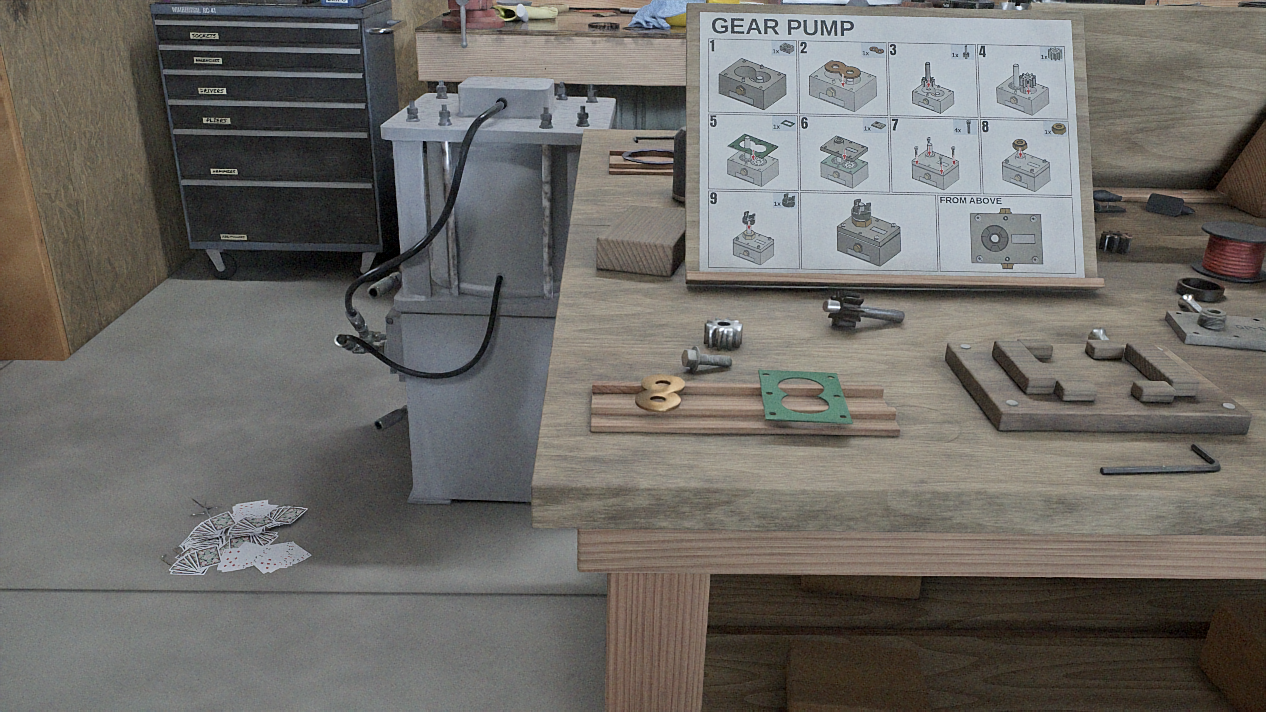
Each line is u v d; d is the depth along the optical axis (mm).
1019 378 812
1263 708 1350
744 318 992
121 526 2146
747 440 758
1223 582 1683
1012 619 1580
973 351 881
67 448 2451
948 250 1079
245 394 2747
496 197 2004
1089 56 1300
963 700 1411
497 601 1939
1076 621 1582
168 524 2157
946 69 1108
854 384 854
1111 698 1422
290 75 3244
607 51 2949
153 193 3477
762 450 744
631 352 907
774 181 1086
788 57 1106
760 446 749
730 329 910
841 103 1100
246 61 3243
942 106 1102
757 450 743
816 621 1575
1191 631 1592
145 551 2064
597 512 700
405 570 2024
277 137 3345
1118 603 1624
